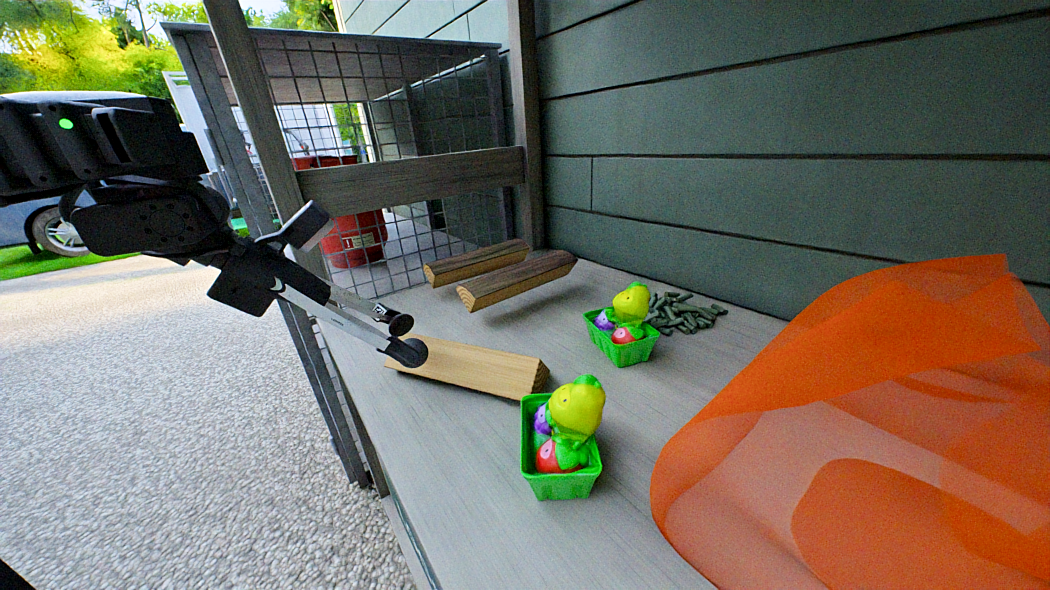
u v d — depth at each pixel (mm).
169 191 291
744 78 578
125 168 261
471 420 465
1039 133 382
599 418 348
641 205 804
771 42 536
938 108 430
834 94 499
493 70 1022
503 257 846
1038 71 371
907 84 444
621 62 739
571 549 314
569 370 544
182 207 284
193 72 680
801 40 509
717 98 618
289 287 374
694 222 717
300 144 4460
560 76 879
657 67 683
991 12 382
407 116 1687
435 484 383
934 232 463
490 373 496
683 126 678
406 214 2138
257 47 732
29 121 221
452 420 467
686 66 641
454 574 303
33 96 4388
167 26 632
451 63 1149
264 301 380
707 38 602
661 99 696
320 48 843
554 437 354
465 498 366
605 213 917
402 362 430
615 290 789
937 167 444
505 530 333
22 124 217
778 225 601
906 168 465
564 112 904
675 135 696
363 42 824
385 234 1374
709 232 705
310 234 374
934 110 433
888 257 505
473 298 632
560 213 1033
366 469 1217
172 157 283
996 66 390
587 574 295
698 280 750
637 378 514
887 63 452
